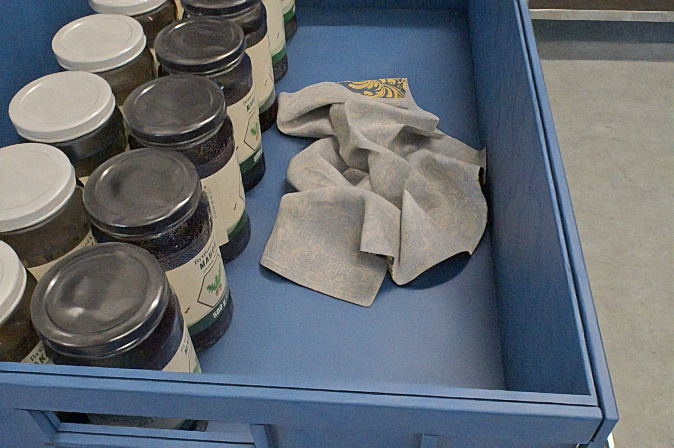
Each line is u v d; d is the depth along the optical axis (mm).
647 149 1812
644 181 1729
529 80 416
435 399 268
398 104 614
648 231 1612
